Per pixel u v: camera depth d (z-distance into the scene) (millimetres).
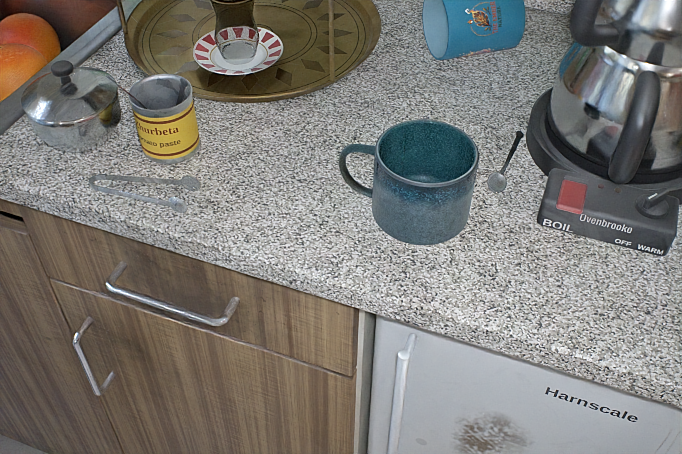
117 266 807
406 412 849
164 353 927
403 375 720
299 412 902
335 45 938
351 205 734
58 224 809
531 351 629
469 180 655
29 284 933
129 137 806
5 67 880
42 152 787
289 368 839
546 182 761
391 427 798
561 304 648
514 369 720
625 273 675
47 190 745
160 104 790
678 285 665
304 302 738
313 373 827
